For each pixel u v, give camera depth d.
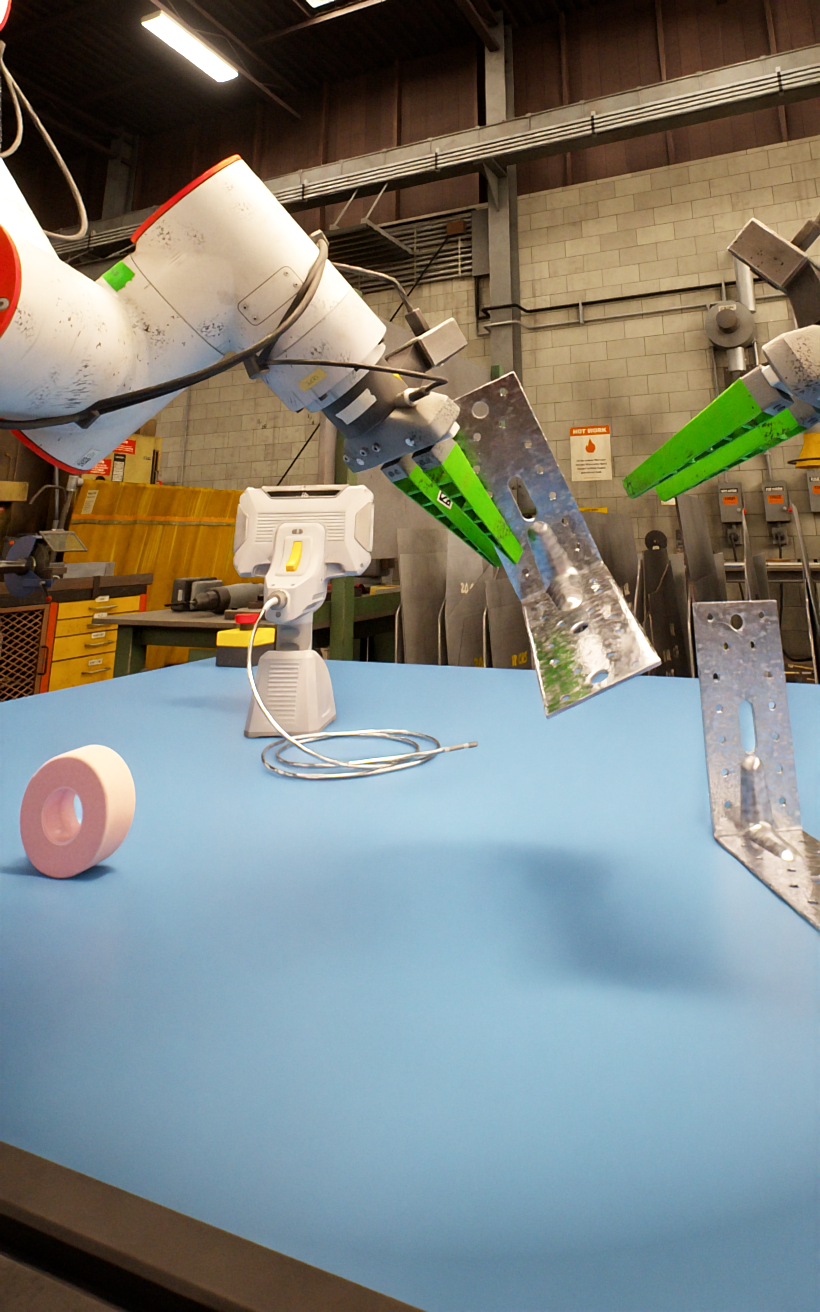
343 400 0.458
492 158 8.312
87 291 0.358
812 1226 0.223
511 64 9.382
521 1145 0.255
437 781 0.640
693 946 0.376
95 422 0.399
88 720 0.886
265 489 0.912
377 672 1.175
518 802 0.586
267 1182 0.242
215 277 0.416
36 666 3.318
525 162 9.147
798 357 0.370
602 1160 0.248
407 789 0.621
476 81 9.578
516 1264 0.213
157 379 0.418
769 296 7.453
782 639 6.749
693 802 0.579
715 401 0.404
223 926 0.404
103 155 12.398
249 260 0.420
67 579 3.495
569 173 8.736
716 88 7.393
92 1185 0.192
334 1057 0.300
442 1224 0.226
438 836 0.521
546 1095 0.278
